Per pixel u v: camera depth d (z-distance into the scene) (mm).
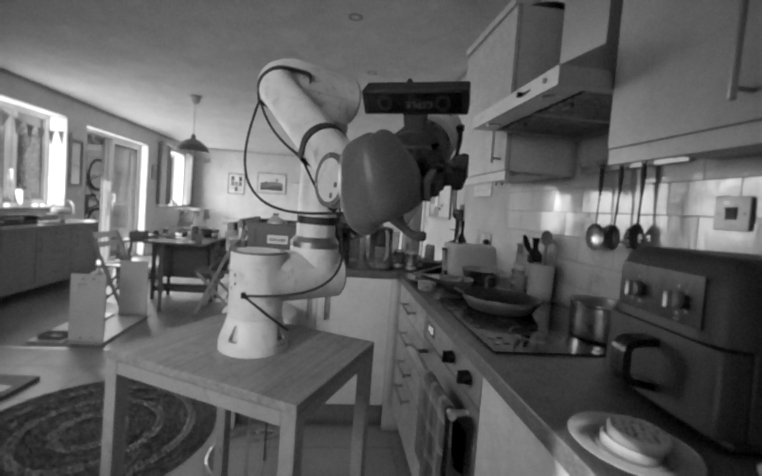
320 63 3168
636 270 785
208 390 679
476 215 2711
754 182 928
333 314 2118
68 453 1810
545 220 1811
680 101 785
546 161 1599
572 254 1591
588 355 1014
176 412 2203
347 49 2841
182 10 2423
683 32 791
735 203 957
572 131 1472
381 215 331
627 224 1306
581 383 839
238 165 9570
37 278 4147
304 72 800
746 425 608
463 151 2101
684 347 666
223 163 9528
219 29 2658
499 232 2322
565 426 658
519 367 904
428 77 3309
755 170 927
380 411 2393
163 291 4468
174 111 5471
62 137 4959
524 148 1585
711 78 724
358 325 2137
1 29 2988
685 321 666
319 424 2200
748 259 630
